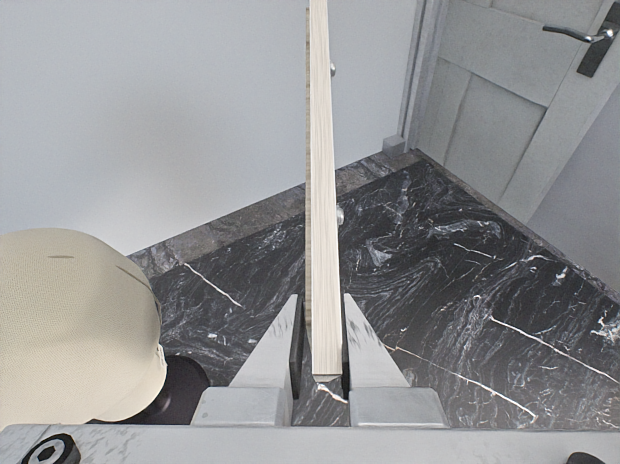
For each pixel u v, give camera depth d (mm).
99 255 253
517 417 421
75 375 227
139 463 56
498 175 1169
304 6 503
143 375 313
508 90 1016
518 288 539
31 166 466
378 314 527
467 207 664
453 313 519
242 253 628
